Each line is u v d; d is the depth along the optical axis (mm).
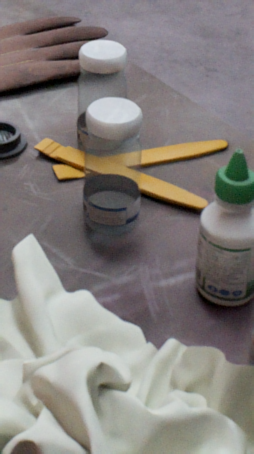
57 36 699
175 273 434
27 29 714
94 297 418
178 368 345
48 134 569
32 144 557
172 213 483
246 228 394
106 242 459
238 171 389
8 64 652
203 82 2555
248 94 2477
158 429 306
